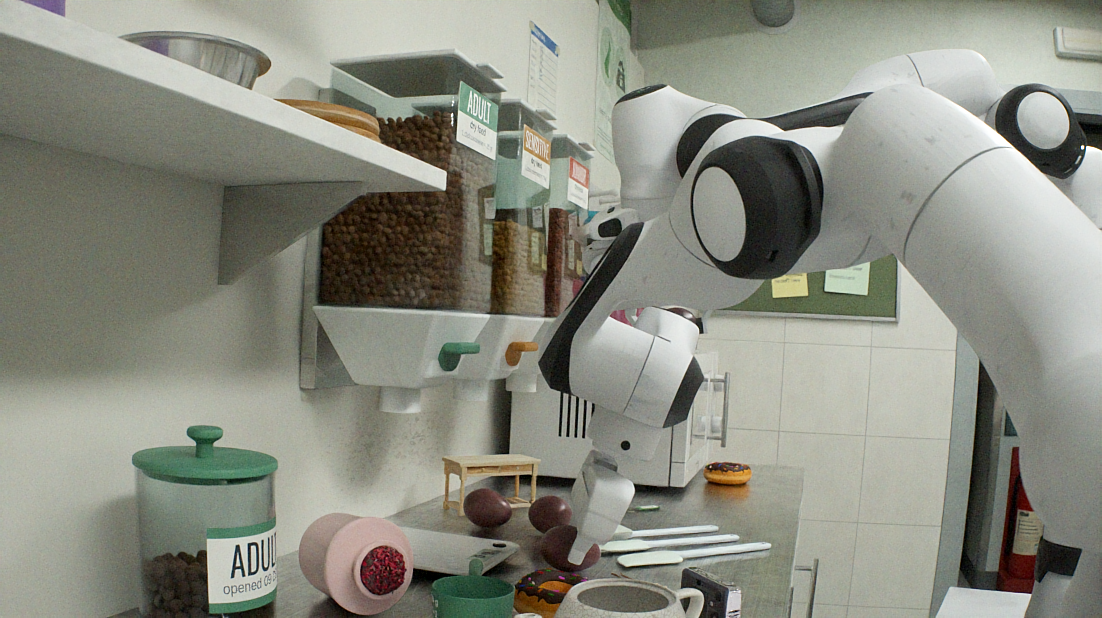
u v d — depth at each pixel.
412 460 1.448
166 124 0.622
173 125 0.626
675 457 1.675
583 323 0.923
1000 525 3.843
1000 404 3.865
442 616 0.794
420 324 1.040
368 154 0.781
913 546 2.776
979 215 0.463
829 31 2.899
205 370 0.932
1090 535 0.336
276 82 1.027
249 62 0.677
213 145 0.708
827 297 2.884
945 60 0.961
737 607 0.851
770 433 2.943
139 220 0.817
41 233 0.691
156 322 0.850
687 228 0.759
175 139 0.680
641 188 1.072
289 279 1.086
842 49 2.885
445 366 1.098
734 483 1.784
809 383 2.907
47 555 0.699
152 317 0.844
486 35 1.667
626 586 0.779
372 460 1.315
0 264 0.647
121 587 0.794
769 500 1.624
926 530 2.764
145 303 0.833
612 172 2.690
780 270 0.614
